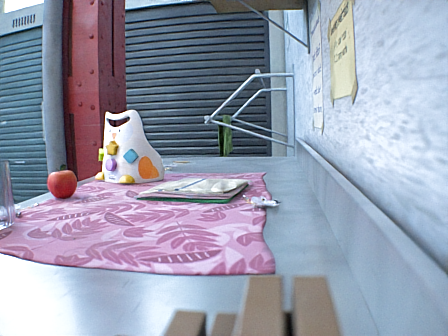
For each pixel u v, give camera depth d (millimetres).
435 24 193
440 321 129
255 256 373
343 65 509
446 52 183
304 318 123
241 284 312
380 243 232
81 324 242
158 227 486
